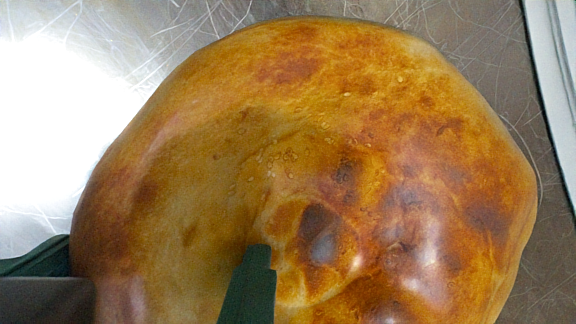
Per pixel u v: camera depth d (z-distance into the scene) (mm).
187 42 157
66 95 152
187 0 152
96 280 132
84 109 155
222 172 139
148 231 131
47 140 155
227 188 145
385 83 145
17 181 157
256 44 128
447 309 176
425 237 174
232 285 123
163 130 126
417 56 143
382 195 174
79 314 61
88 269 133
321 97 138
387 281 183
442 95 156
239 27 160
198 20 155
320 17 134
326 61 131
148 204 129
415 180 169
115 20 149
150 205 130
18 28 143
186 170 131
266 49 127
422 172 167
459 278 173
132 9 149
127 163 128
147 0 149
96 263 131
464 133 160
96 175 133
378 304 180
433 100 156
